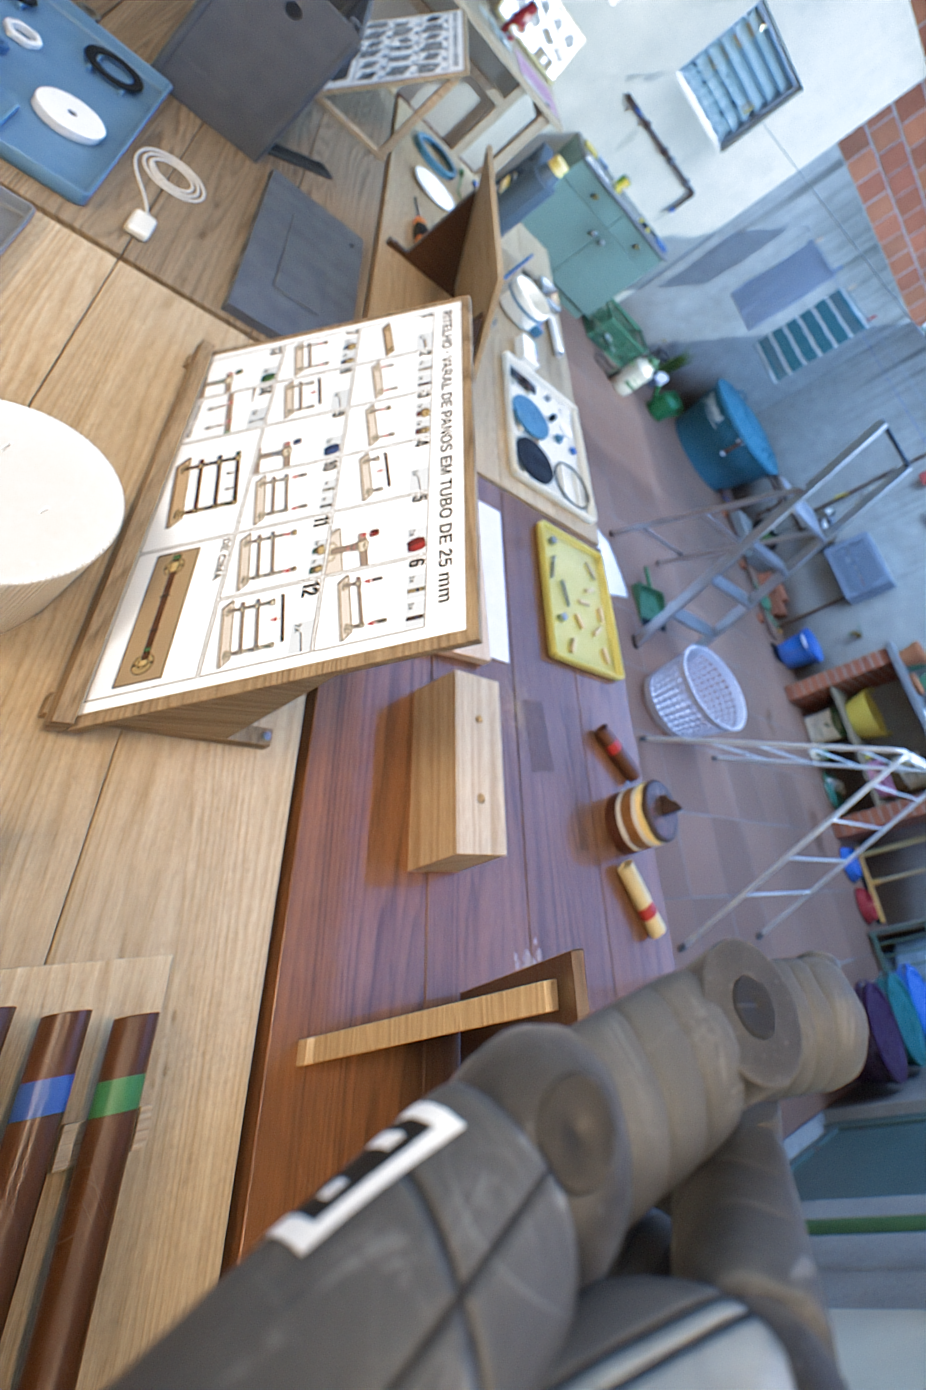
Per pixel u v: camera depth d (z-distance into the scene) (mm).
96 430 597
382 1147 75
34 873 421
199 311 768
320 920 548
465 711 709
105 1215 350
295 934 528
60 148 716
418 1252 63
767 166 4290
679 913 2242
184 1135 418
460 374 644
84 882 438
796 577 5185
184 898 479
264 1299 59
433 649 459
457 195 1668
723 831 2771
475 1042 543
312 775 604
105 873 450
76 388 601
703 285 4943
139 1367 57
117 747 491
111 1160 361
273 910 523
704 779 2860
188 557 543
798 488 2763
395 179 1405
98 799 469
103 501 475
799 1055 107
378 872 611
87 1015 383
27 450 451
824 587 5006
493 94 3582
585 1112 82
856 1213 1412
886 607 4657
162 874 475
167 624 502
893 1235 1272
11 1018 360
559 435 1418
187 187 856
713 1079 96
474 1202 69
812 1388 69
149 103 872
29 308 602
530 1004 404
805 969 124
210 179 902
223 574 526
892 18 3725
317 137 1212
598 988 760
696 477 5219
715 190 4358
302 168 1115
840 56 3836
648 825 885
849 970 3111
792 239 4761
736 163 4237
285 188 1015
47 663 481
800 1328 74
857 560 4864
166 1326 374
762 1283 80
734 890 2610
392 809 655
